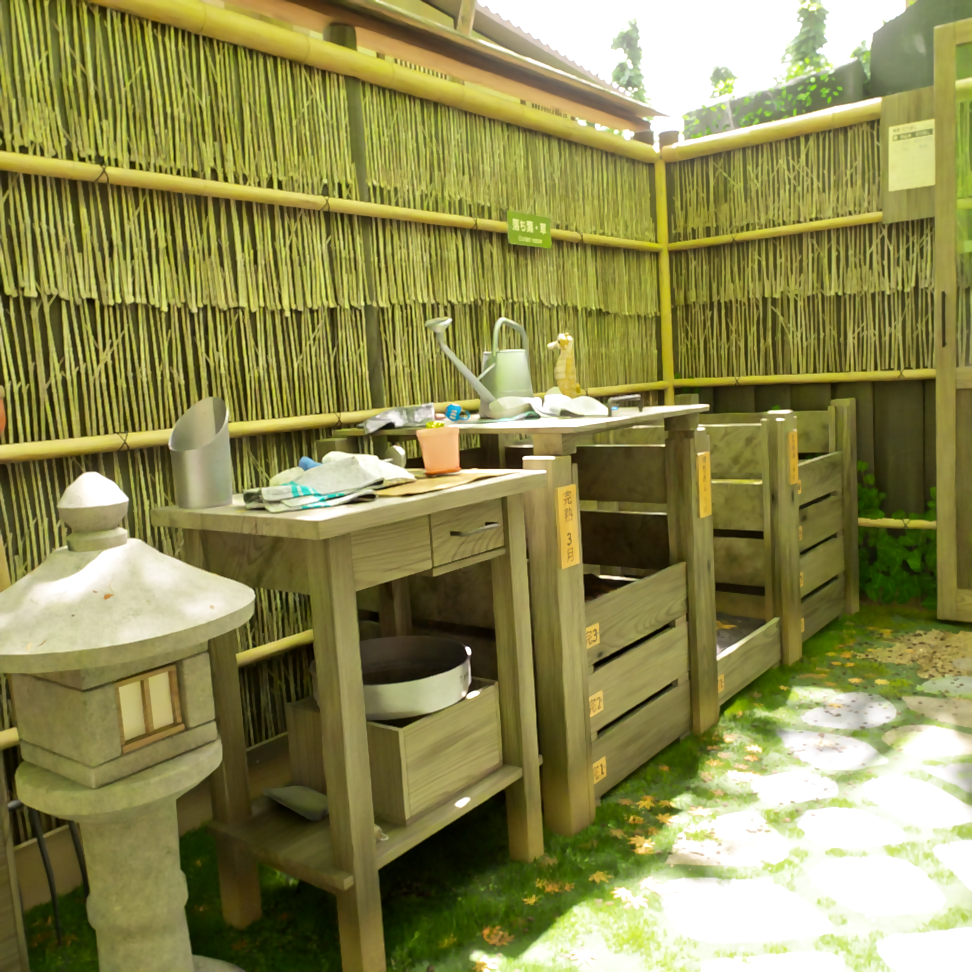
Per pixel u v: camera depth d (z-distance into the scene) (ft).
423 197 8.738
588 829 6.385
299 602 7.711
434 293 8.900
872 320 10.983
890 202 10.513
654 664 7.283
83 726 3.835
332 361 7.893
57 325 6.046
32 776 4.053
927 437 10.737
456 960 5.020
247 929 5.393
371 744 5.259
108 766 3.903
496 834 6.325
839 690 8.646
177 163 6.676
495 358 7.707
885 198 10.540
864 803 6.466
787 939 5.016
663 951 4.982
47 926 5.542
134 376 6.485
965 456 10.152
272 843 5.100
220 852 5.436
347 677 4.635
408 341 8.674
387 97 8.350
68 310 6.102
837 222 10.933
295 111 7.552
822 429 11.070
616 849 6.059
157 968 4.244
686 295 12.319
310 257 7.681
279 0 7.375
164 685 4.186
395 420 7.109
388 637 6.211
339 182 7.917
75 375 6.123
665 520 7.895
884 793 6.588
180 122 6.698
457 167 9.128
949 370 10.098
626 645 6.933
